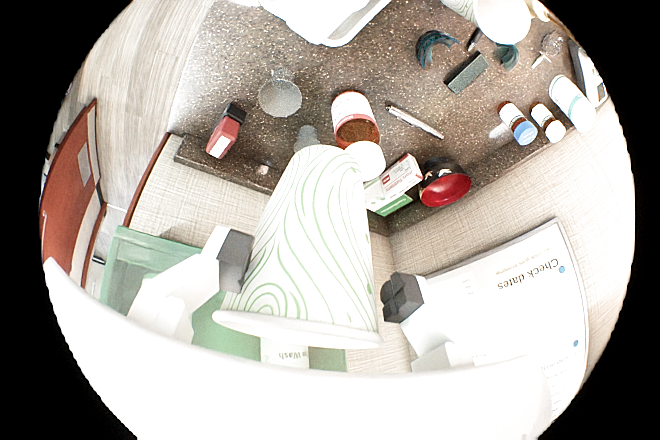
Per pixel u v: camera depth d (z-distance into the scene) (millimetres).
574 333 211
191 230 293
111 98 844
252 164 403
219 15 184
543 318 277
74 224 950
